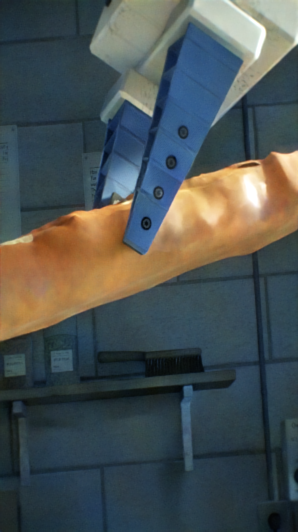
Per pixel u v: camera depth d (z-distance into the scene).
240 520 3.713
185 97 0.483
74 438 3.728
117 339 3.763
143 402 3.745
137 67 0.555
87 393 3.512
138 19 0.530
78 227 0.479
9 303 0.462
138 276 0.490
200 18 0.480
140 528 3.703
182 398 3.615
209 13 0.481
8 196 3.797
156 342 3.765
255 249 0.536
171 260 0.494
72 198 3.809
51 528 3.698
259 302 3.769
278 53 0.509
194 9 0.479
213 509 3.714
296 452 3.426
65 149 3.825
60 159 3.821
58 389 3.500
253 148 3.839
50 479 3.713
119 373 3.753
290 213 0.518
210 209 0.499
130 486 3.716
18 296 0.464
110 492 3.712
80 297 0.479
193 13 0.479
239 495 3.721
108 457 3.724
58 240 0.474
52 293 0.471
